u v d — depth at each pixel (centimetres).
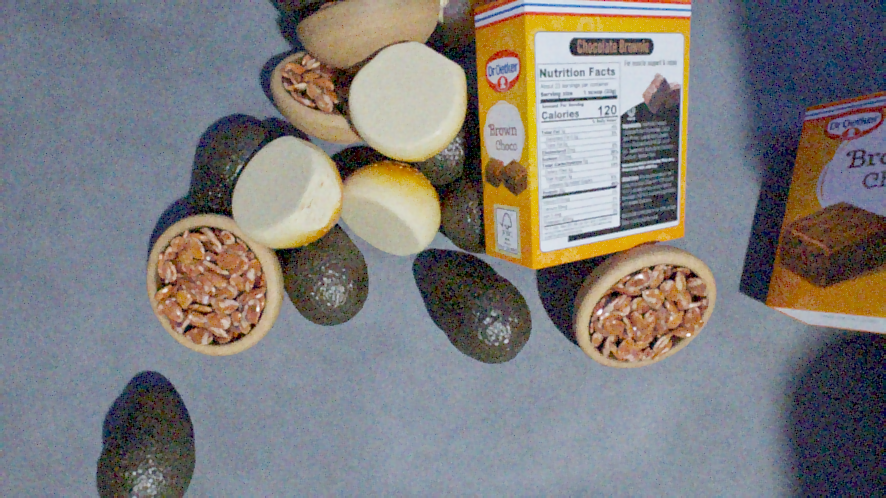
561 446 48.1
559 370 49.1
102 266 50.4
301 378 49.0
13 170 51.8
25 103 52.8
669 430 48.4
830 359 49.3
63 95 52.9
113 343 49.4
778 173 51.9
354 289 44.5
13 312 49.8
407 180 43.8
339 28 40.4
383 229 45.9
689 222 51.2
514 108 38.1
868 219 42.6
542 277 50.4
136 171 51.8
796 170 48.7
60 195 51.4
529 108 36.9
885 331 43.9
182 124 52.5
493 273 45.9
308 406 48.6
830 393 48.9
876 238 41.7
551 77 37.3
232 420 48.4
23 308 49.9
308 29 41.7
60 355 49.2
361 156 52.1
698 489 47.6
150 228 51.0
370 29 40.5
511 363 49.2
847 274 42.6
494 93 39.9
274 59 53.5
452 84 39.4
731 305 50.0
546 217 38.9
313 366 49.1
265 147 43.5
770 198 51.5
